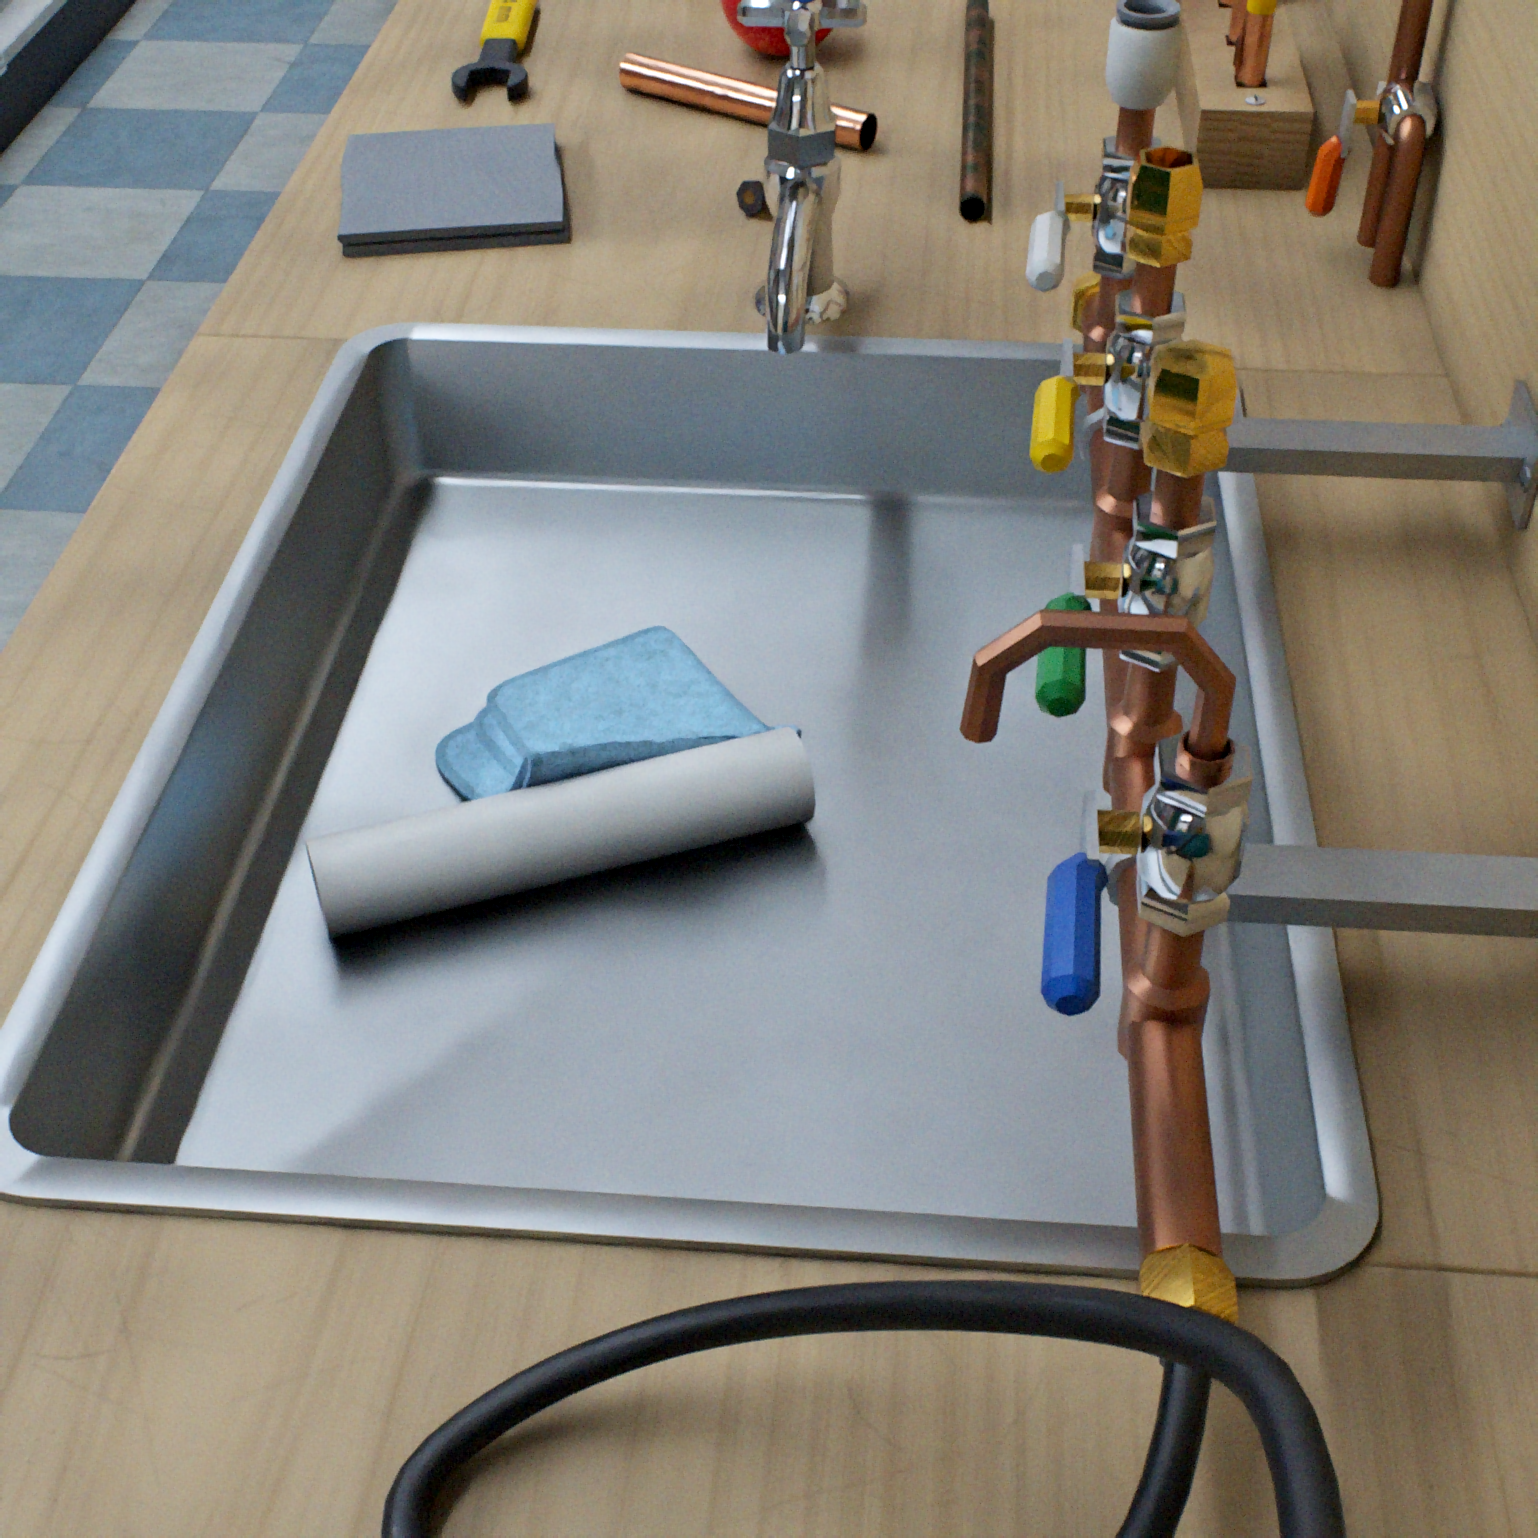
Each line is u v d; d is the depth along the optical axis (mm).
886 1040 768
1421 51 1022
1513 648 820
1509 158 891
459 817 807
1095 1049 763
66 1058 681
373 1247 606
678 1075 756
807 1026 774
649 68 1236
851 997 785
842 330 1026
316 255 1095
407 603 984
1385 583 855
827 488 1049
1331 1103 637
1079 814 863
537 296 1057
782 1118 740
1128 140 835
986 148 1162
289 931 816
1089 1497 542
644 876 837
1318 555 871
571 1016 779
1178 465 614
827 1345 578
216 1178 620
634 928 814
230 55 3628
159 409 975
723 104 1215
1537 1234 604
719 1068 758
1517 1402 562
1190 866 553
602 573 1001
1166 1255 535
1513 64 892
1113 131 1204
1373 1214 605
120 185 3225
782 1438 556
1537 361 835
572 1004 784
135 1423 562
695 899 827
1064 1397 565
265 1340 582
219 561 878
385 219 1093
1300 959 684
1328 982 676
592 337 1014
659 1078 755
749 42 1276
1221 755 541
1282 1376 410
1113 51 813
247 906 827
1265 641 818
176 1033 773
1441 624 833
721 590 989
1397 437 846
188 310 2908
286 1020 779
